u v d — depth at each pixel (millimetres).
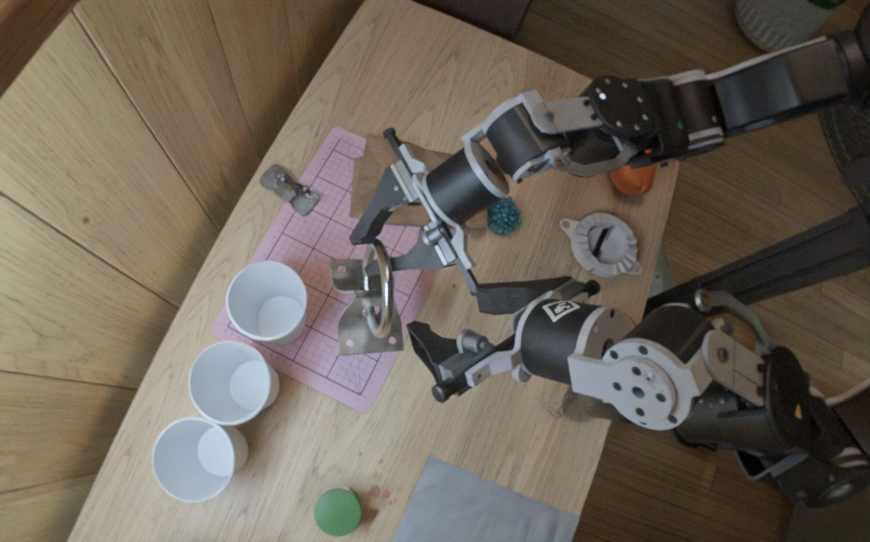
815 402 323
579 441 687
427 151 768
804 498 324
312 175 732
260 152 791
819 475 311
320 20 772
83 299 482
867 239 442
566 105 398
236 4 520
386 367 676
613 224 759
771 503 1452
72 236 426
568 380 317
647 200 803
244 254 692
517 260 744
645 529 1384
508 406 687
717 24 1964
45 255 399
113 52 375
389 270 468
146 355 684
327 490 601
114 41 370
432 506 639
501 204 749
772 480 319
